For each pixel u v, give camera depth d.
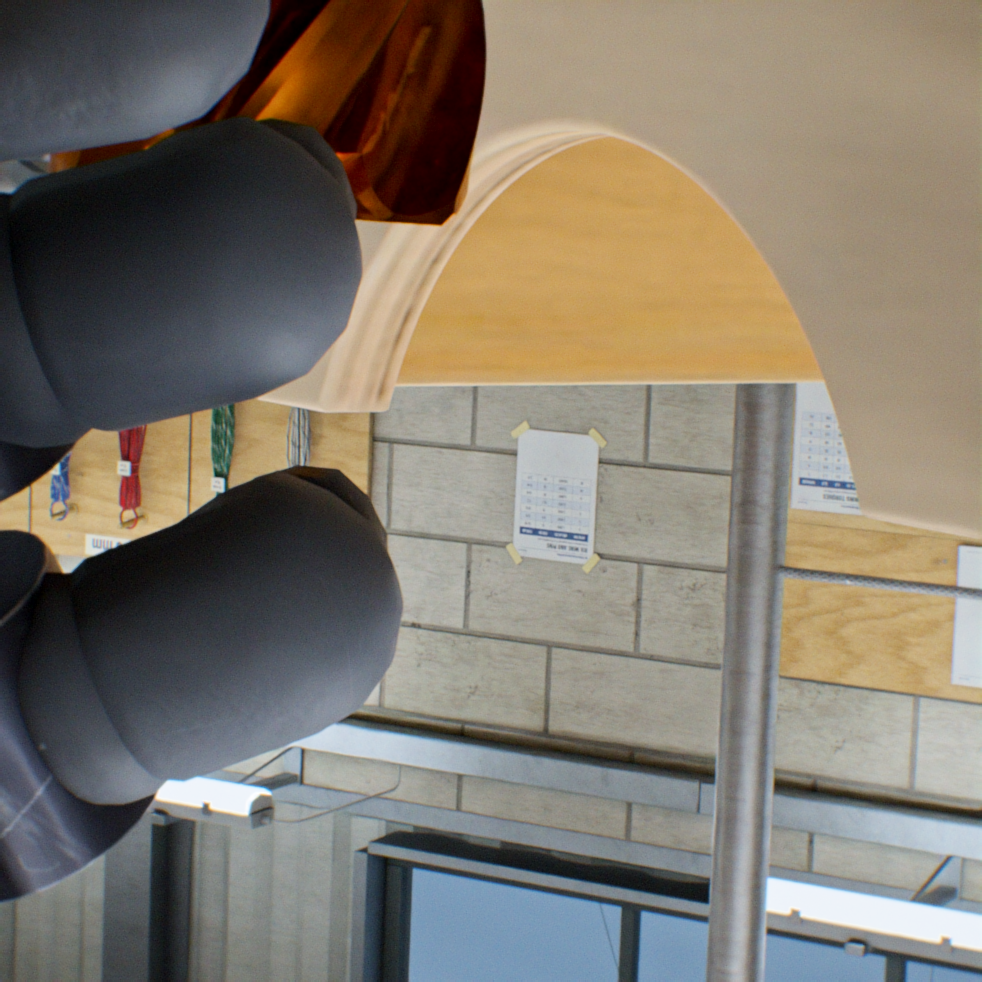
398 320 0.207
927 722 5.702
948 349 0.148
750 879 1.144
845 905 5.245
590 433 6.037
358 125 0.131
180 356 0.107
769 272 0.261
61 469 6.671
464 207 0.198
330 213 0.109
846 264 0.155
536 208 0.245
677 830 6.019
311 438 6.386
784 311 0.262
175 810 6.028
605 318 0.250
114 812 0.116
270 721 0.112
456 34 0.135
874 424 0.153
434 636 6.290
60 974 7.213
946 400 0.148
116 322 0.107
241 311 0.107
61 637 0.112
